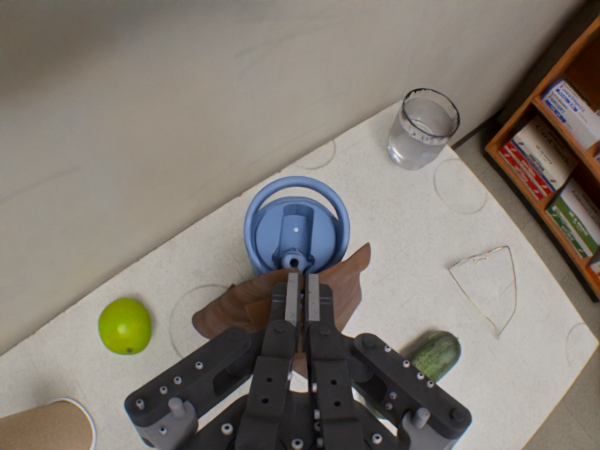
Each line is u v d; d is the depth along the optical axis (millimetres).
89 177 292
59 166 256
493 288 476
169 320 434
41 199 267
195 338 429
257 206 259
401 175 532
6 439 242
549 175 1186
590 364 1160
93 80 217
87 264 401
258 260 259
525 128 1245
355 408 108
